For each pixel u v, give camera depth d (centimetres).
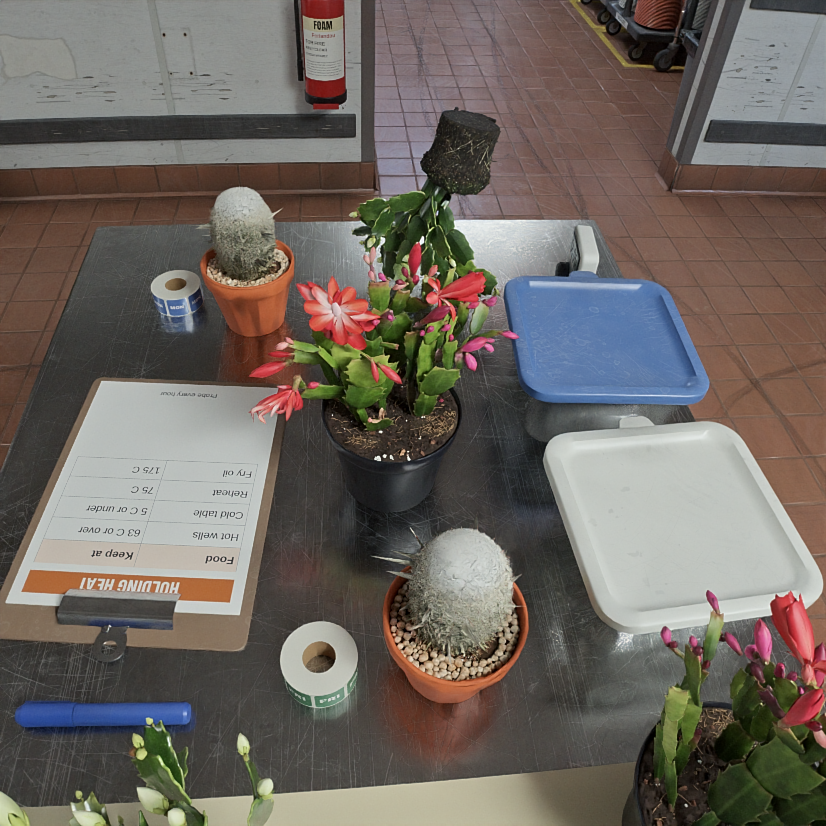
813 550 173.8
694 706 37.9
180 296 85.3
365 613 60.6
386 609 51.4
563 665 58.1
